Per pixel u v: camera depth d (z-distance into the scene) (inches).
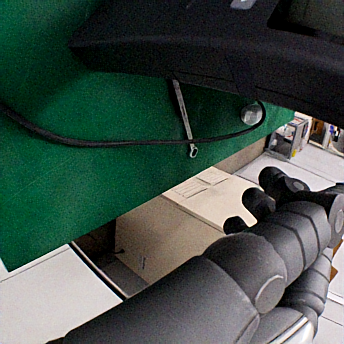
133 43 3.21
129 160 7.86
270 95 2.69
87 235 48.43
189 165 10.90
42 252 6.28
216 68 2.82
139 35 3.07
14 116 4.18
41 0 3.57
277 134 125.63
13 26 3.42
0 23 3.15
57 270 15.53
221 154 13.10
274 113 18.63
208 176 47.88
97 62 4.56
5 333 9.56
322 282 3.14
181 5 2.97
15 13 3.29
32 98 4.59
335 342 31.31
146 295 2.38
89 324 2.18
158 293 2.34
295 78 2.12
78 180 6.54
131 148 7.73
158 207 39.23
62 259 16.59
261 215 6.81
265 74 2.38
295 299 2.97
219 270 2.39
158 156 8.95
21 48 3.84
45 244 6.29
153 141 7.46
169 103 8.28
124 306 2.31
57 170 5.87
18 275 14.13
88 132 6.22
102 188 7.39
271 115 18.10
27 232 5.67
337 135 167.69
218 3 2.67
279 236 2.73
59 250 17.37
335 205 3.05
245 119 12.36
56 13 4.02
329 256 3.67
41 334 10.50
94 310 13.14
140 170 8.47
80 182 6.63
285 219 3.05
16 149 4.73
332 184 100.48
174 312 2.06
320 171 113.36
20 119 4.33
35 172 5.36
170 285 2.40
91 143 6.26
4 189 4.77
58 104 5.19
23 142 4.82
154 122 8.08
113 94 6.35
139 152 8.09
